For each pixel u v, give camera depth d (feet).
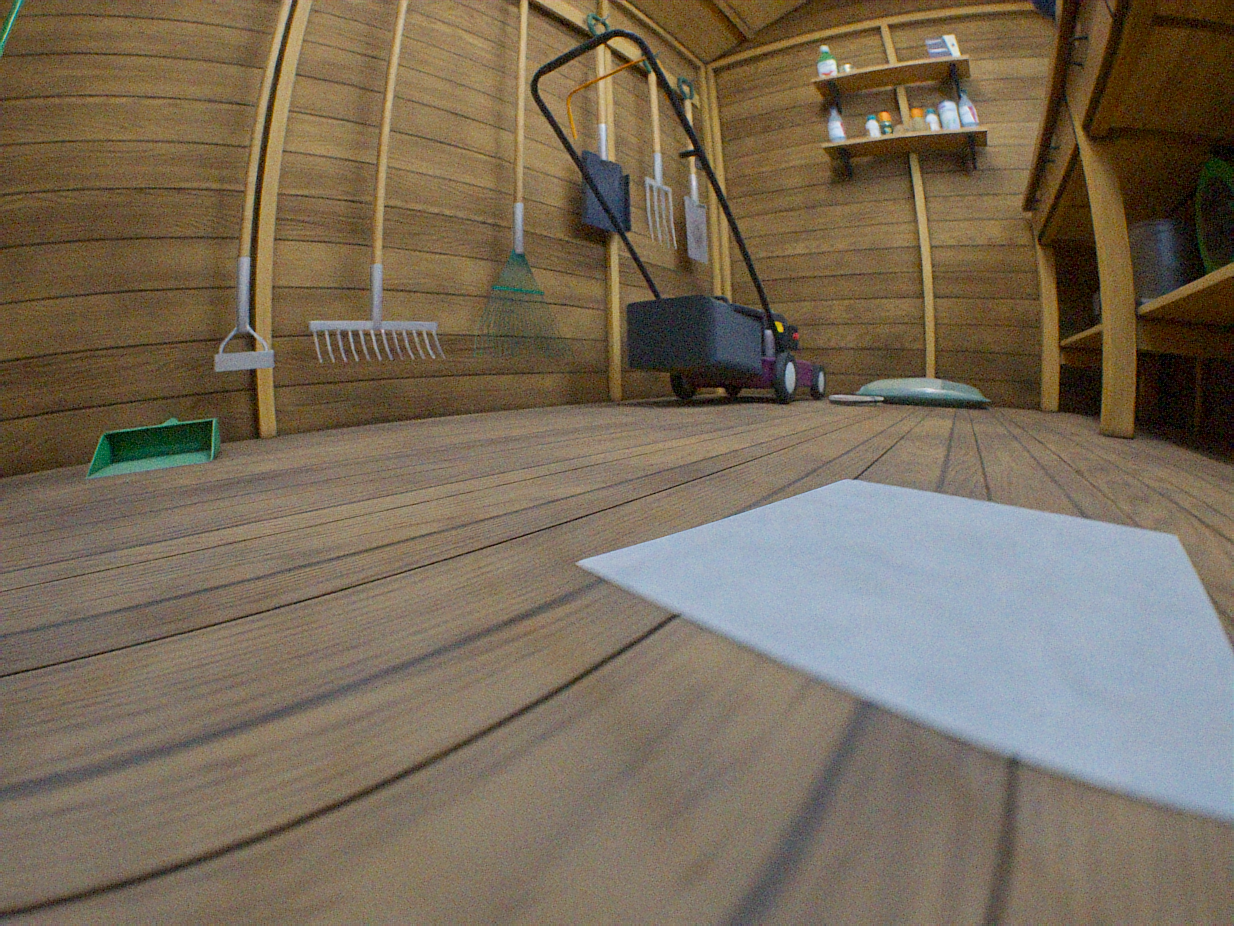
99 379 2.172
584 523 1.015
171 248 2.431
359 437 2.873
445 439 2.591
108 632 0.435
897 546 0.768
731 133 7.367
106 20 1.412
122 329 2.258
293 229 3.129
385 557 0.813
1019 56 3.863
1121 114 1.490
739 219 7.634
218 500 1.218
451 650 0.519
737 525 0.953
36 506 1.038
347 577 0.716
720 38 6.622
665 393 7.110
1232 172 0.808
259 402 3.050
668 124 6.688
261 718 0.356
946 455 1.699
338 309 3.539
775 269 7.393
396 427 3.481
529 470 1.626
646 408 4.712
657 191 6.591
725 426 2.902
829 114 6.172
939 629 0.480
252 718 0.353
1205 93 0.813
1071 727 0.262
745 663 0.479
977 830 0.209
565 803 0.301
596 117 5.489
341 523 1.017
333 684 0.431
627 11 5.629
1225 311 1.193
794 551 0.790
